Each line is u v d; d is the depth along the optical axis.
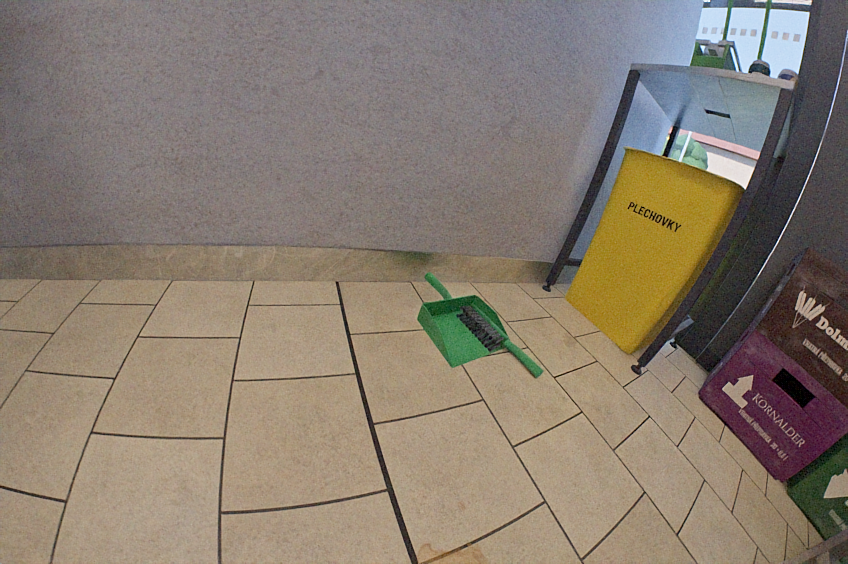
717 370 0.530
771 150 0.253
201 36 0.300
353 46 0.407
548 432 0.409
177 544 0.160
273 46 0.361
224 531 0.194
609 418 0.451
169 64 0.304
